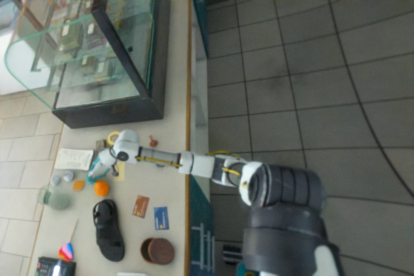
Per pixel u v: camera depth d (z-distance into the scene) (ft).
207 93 7.261
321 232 1.458
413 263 4.486
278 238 1.451
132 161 3.240
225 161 2.718
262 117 6.290
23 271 7.475
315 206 1.519
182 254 3.098
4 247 8.170
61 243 3.905
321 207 1.532
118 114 4.031
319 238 1.407
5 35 8.490
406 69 5.550
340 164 5.185
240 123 6.478
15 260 7.768
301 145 5.632
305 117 5.834
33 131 9.978
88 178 3.989
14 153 9.918
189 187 3.464
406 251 4.535
